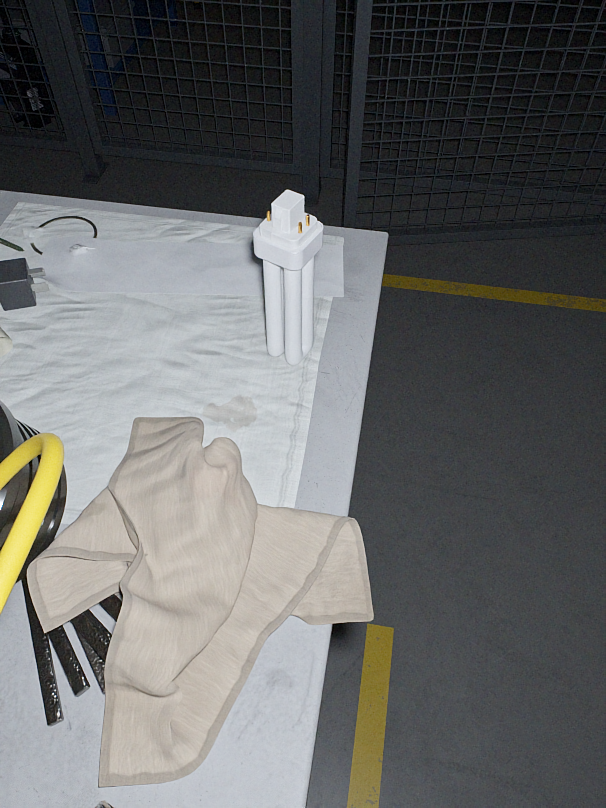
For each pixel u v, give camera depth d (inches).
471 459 56.54
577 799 40.88
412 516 53.09
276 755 12.51
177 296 20.37
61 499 14.18
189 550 14.30
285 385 18.16
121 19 90.35
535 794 41.03
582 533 52.22
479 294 69.46
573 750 42.58
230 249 21.77
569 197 74.06
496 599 48.83
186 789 12.15
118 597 14.42
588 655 46.33
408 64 102.00
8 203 23.38
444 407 60.05
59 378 18.28
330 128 72.38
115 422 17.33
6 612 14.20
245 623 13.62
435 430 58.43
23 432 13.89
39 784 12.19
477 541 51.75
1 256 21.52
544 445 57.48
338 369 18.58
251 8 114.82
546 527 52.54
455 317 67.33
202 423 17.00
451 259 73.03
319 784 41.31
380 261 21.51
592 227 71.38
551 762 42.14
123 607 12.19
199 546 14.31
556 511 53.44
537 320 67.12
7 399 17.79
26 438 13.80
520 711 44.02
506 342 65.17
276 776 12.29
